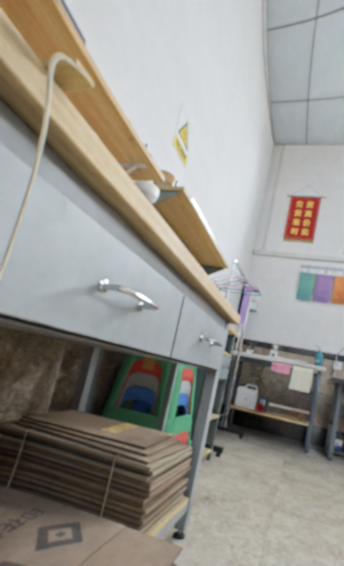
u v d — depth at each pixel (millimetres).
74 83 293
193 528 1112
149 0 1443
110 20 1238
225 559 965
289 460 2486
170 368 1346
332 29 3027
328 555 1124
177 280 671
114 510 750
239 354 3107
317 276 3796
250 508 1391
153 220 479
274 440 3250
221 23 2127
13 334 963
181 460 948
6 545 555
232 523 1212
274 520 1317
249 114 2979
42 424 869
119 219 454
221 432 3073
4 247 285
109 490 749
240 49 2504
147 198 461
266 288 3952
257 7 2766
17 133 303
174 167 1778
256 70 2976
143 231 496
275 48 3186
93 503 763
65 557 535
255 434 3371
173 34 1612
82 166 352
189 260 632
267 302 3918
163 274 607
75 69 282
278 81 3434
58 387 1178
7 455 836
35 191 305
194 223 1646
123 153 1165
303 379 2992
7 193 282
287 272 3926
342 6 2926
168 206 1527
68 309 369
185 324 716
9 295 296
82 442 808
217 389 2078
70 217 349
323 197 3965
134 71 1353
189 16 1747
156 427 1285
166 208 1550
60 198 332
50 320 346
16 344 979
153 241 528
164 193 1392
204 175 2200
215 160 2349
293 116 3787
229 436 2953
